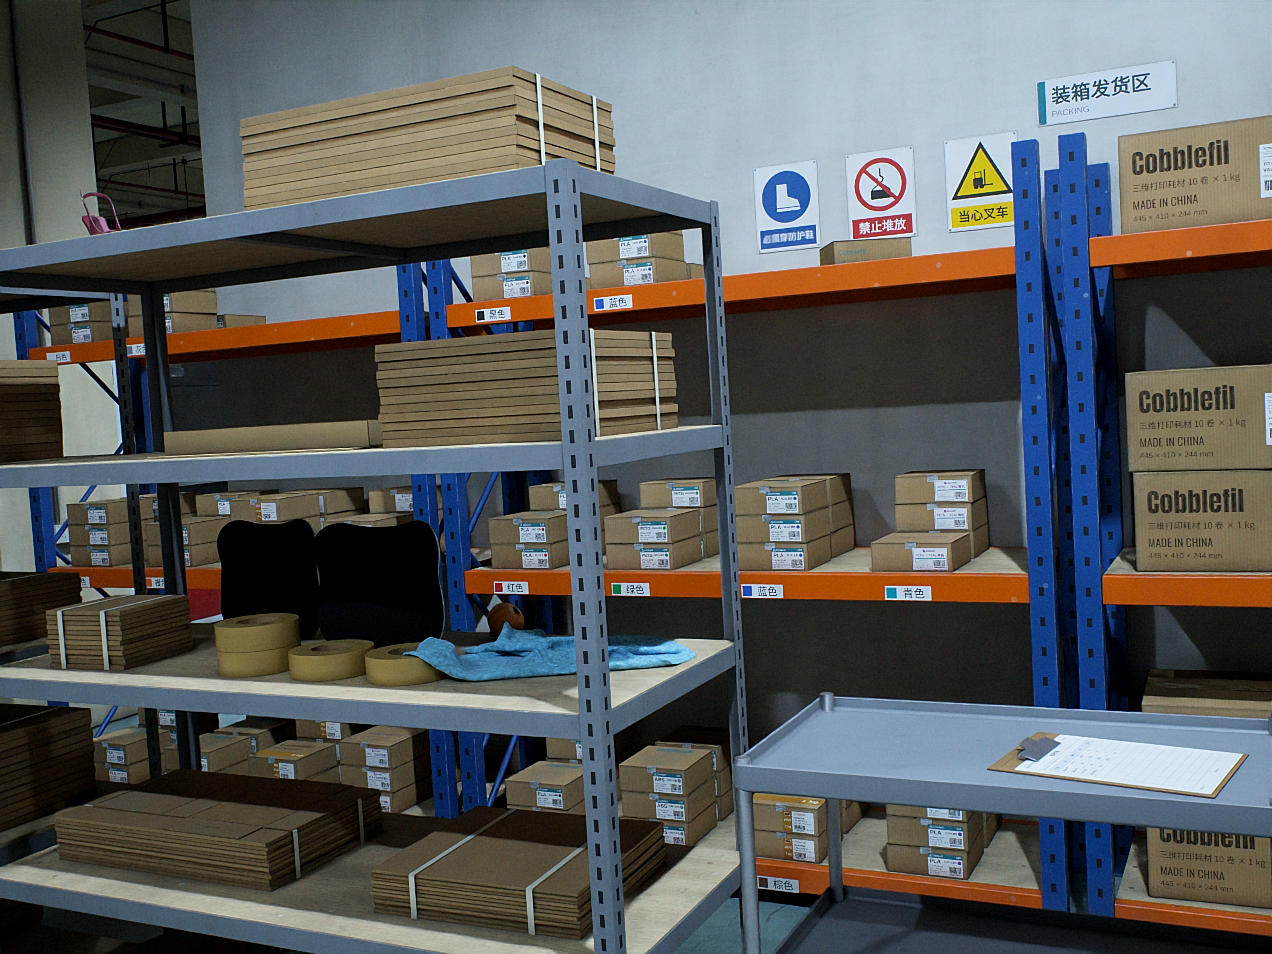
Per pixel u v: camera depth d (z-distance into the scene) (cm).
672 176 417.8
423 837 274.6
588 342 197.9
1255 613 351.6
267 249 266.7
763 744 205.8
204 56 501.4
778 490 351.2
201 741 470.0
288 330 417.2
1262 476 301.1
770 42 399.6
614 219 253.2
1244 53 341.9
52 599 309.1
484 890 224.8
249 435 241.0
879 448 394.5
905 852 343.5
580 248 196.4
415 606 255.5
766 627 415.8
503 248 268.2
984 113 372.8
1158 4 350.2
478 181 200.5
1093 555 311.4
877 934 218.1
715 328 248.7
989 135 372.4
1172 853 315.9
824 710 231.2
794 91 397.4
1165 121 351.7
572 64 430.7
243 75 493.6
